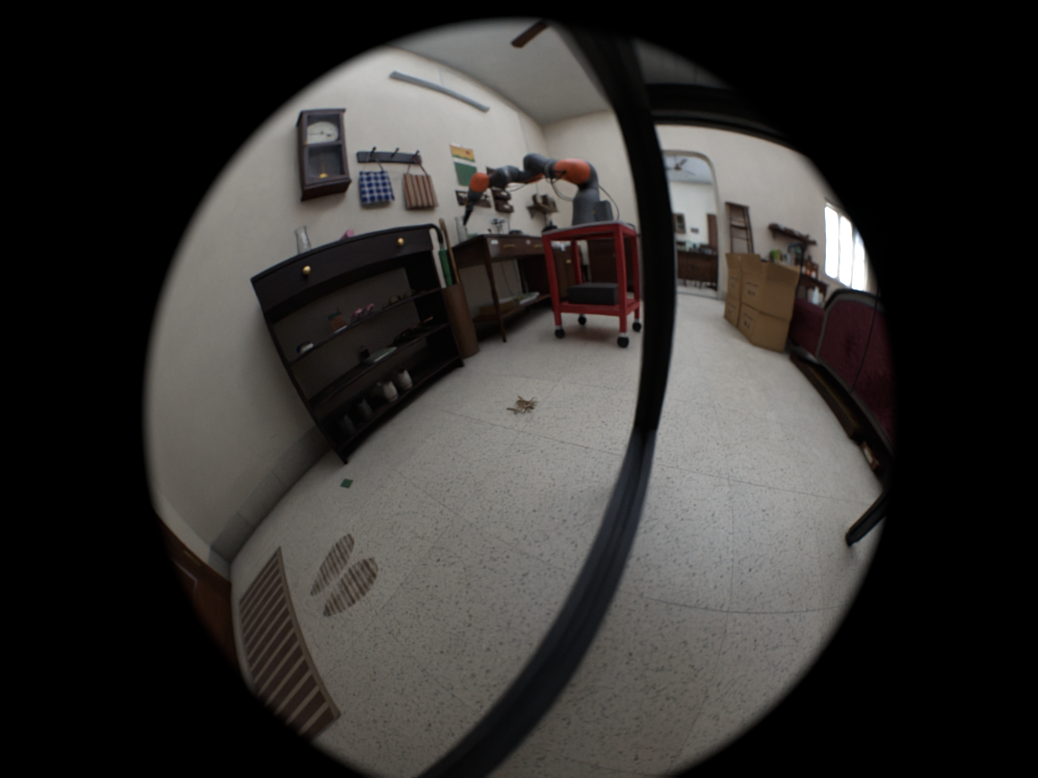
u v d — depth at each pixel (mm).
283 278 372
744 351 881
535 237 1527
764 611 129
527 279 2150
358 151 449
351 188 573
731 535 292
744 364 775
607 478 520
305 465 766
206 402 256
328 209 535
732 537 288
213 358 266
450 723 125
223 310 260
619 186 1960
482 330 1807
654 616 244
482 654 249
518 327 1815
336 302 792
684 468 472
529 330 1675
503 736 59
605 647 228
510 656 244
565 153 1906
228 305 278
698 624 194
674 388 747
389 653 233
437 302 1100
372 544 459
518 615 308
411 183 826
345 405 954
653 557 335
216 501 274
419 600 341
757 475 360
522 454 649
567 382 928
